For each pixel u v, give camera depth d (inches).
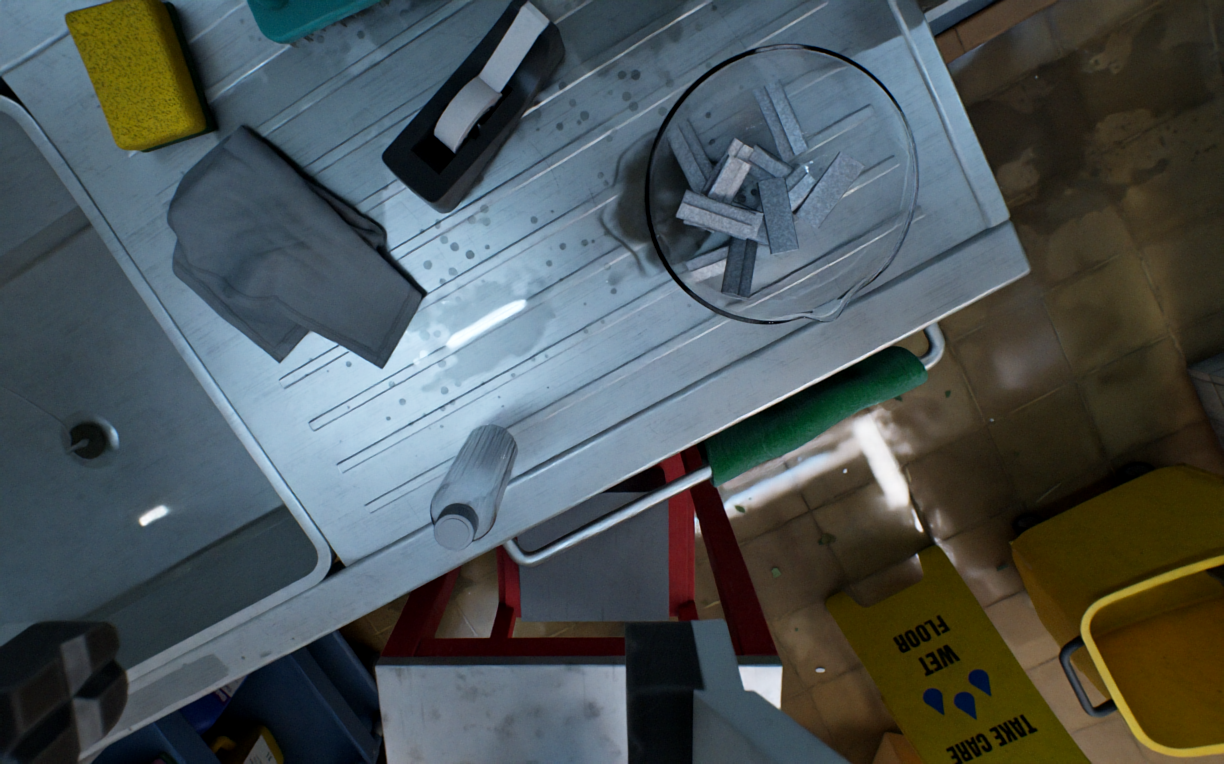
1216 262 54.79
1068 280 55.49
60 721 3.95
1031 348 56.90
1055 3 50.80
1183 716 50.34
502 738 27.24
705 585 63.02
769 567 62.37
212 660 27.34
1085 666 51.98
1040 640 63.21
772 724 3.20
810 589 62.74
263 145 22.23
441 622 64.85
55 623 4.18
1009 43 51.52
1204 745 48.79
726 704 3.35
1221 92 52.00
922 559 60.56
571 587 49.37
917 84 21.65
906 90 21.70
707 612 63.65
